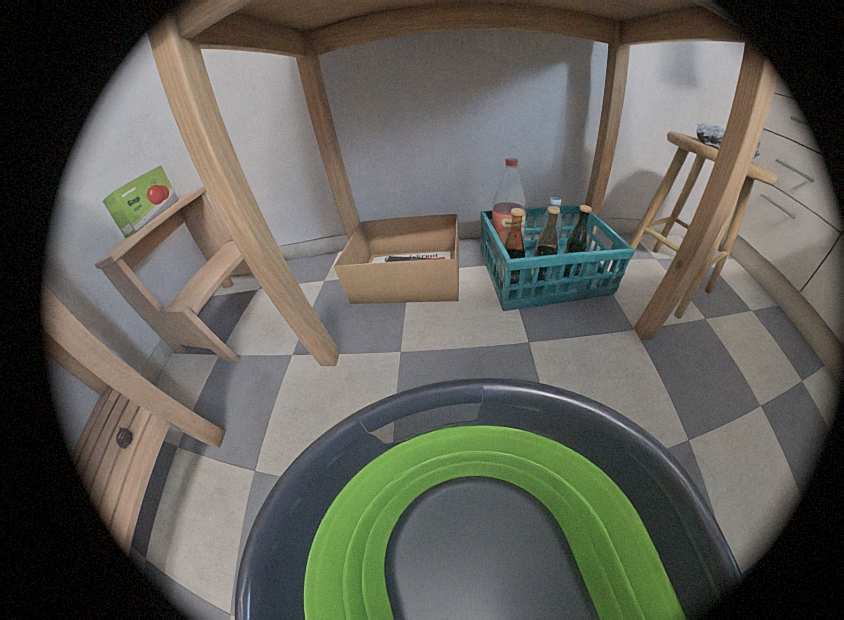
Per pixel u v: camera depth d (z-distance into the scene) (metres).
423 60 0.507
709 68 0.389
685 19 0.183
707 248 0.336
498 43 0.471
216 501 0.328
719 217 0.288
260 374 0.560
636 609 0.126
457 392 0.230
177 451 0.391
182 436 0.421
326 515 0.201
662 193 0.524
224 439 0.430
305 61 0.408
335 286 0.787
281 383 0.541
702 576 0.086
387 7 0.337
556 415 0.220
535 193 0.800
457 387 0.231
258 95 0.509
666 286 0.438
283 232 0.865
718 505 0.245
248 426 0.458
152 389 0.282
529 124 0.636
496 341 0.588
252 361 0.591
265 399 0.509
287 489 0.167
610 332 0.569
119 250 0.325
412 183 0.773
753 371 0.404
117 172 0.369
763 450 0.272
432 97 0.583
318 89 0.465
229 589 0.208
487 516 0.333
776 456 0.248
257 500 0.345
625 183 0.747
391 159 0.711
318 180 0.738
